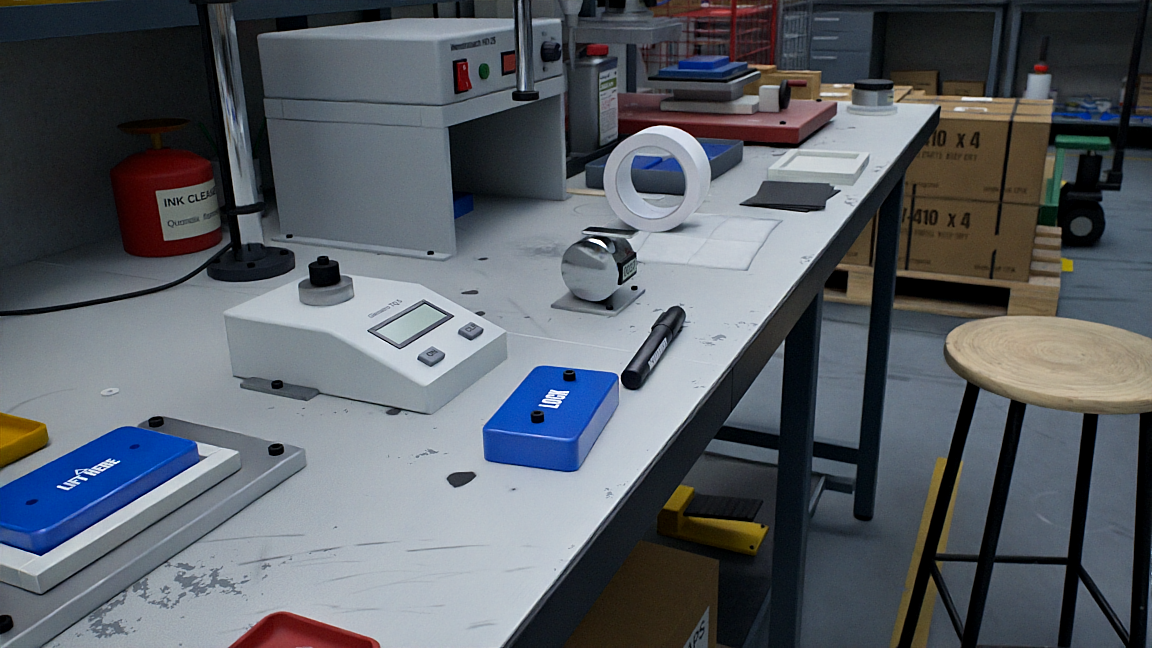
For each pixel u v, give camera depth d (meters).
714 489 2.117
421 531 0.518
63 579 0.462
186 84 1.181
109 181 1.100
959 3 6.026
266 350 0.693
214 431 0.607
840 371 2.954
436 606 0.457
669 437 0.613
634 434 0.617
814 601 1.910
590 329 0.793
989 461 2.416
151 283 0.935
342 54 0.970
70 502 0.489
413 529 0.520
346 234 1.041
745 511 1.897
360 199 1.018
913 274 3.387
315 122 1.011
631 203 1.081
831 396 2.790
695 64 1.621
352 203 1.024
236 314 0.697
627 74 2.406
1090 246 4.124
